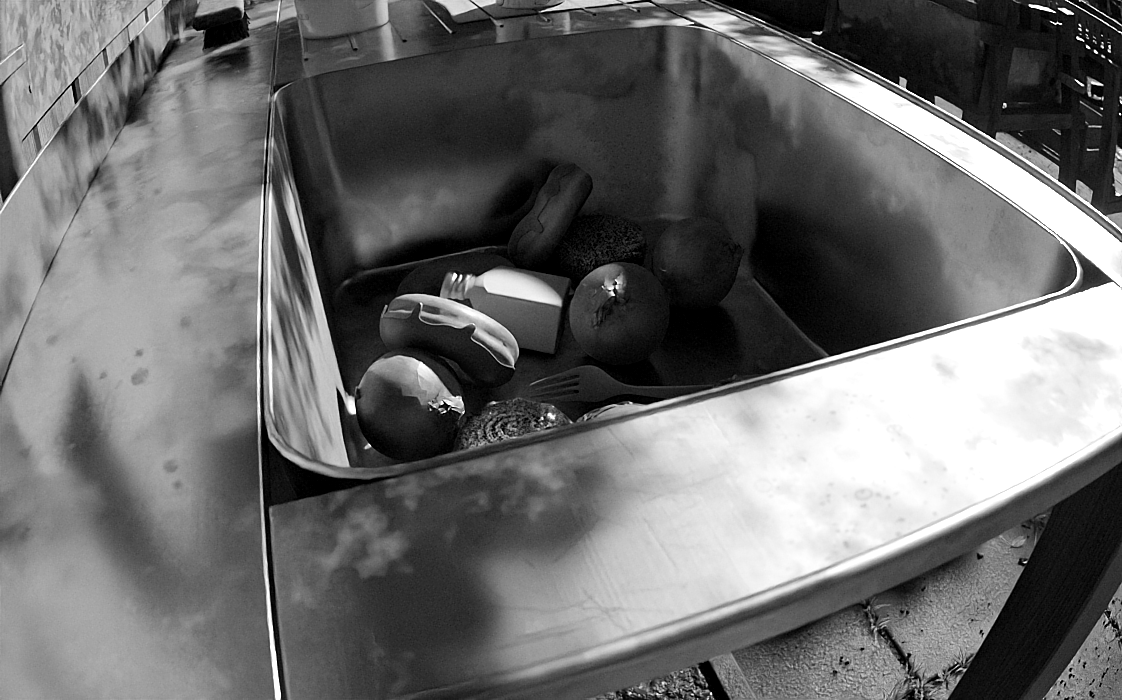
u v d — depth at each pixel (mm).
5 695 172
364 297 718
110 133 553
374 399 501
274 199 448
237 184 456
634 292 570
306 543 230
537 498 242
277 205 457
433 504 242
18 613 201
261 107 581
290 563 224
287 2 993
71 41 524
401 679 192
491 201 749
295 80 642
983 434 250
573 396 577
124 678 187
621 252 694
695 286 627
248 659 196
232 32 807
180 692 185
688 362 616
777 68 599
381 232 731
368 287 732
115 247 404
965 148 457
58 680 182
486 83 690
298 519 238
